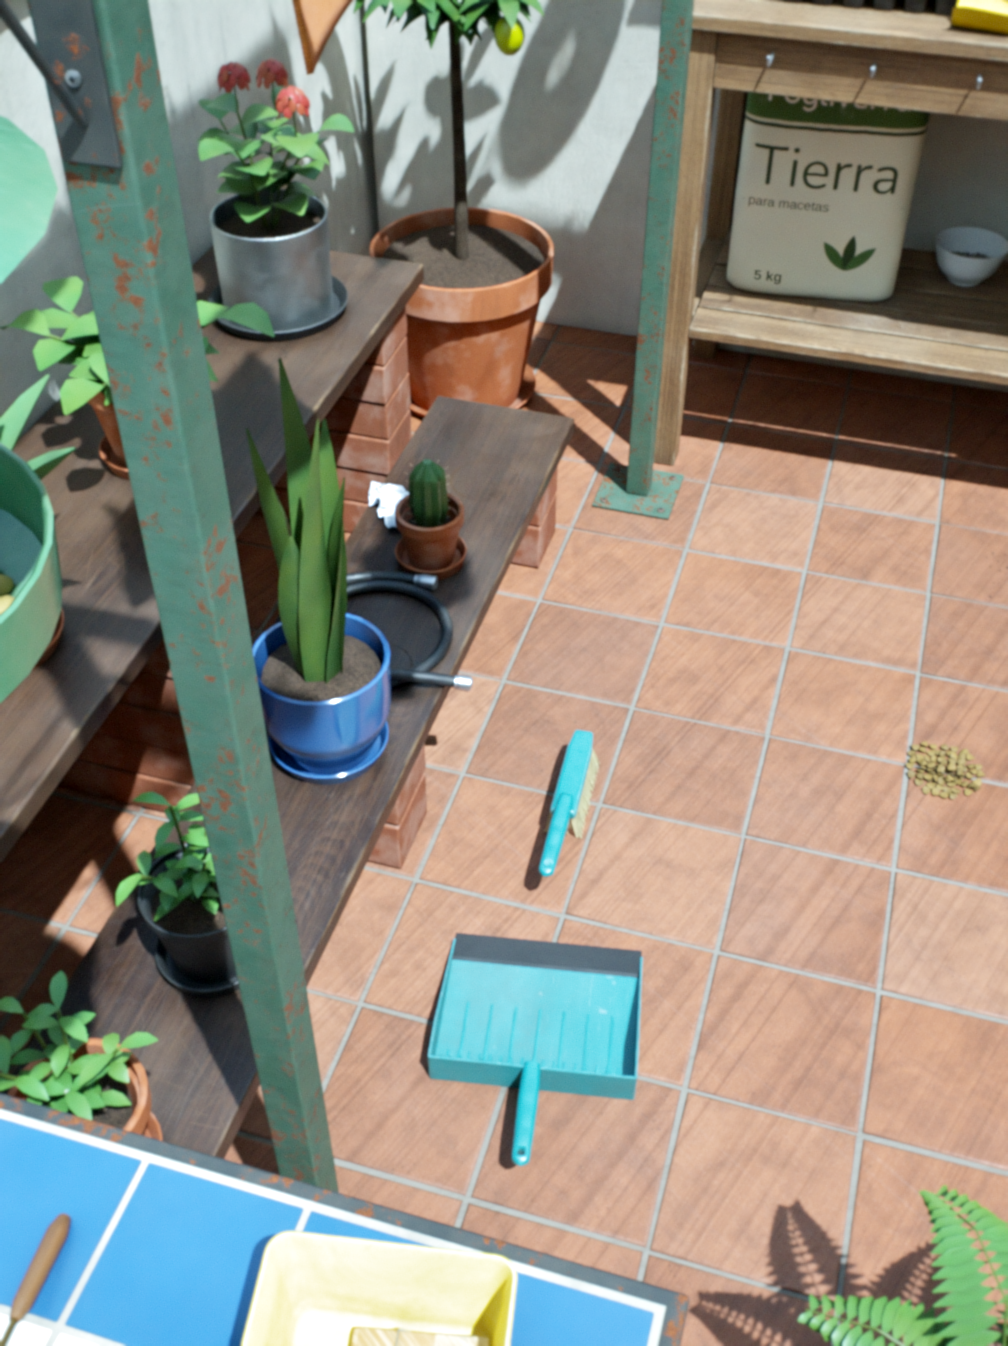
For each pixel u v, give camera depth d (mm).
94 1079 1237
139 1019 1509
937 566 2408
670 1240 1539
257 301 2056
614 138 2713
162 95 674
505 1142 1624
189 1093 1445
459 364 2625
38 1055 1288
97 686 1540
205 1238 798
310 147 1879
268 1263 719
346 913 1864
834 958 1813
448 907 1873
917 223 2652
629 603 2333
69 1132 847
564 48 2628
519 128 2755
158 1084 1452
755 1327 1472
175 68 2106
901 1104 1661
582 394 2810
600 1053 1705
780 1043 1721
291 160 2558
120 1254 791
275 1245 726
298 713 1657
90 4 612
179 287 727
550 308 2994
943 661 2231
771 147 2354
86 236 696
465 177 2525
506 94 2718
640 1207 1567
